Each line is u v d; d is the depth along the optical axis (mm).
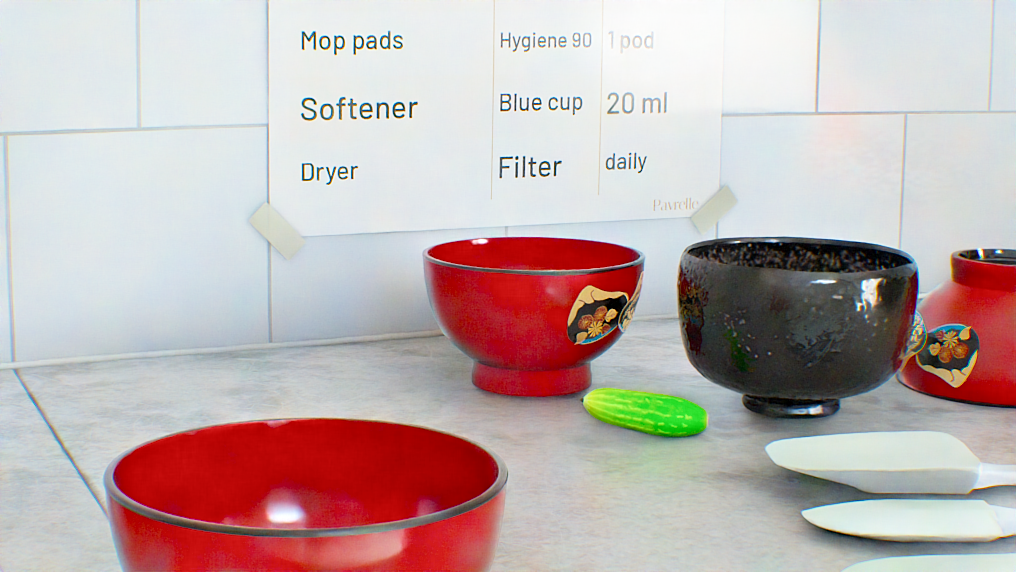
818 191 1112
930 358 871
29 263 910
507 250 940
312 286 980
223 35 933
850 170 1120
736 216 1089
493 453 504
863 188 1127
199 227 946
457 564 455
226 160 946
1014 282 861
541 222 1031
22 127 896
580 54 1021
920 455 709
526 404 852
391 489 539
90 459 740
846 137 1114
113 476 475
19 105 894
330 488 543
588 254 932
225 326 962
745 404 841
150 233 935
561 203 1034
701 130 1066
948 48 1137
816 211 1114
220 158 945
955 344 860
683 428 782
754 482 719
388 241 994
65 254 918
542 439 786
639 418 779
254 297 967
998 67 1158
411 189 992
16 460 735
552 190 1030
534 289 829
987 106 1160
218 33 932
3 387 869
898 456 711
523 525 659
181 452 522
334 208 975
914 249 1153
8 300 909
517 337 841
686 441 785
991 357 848
